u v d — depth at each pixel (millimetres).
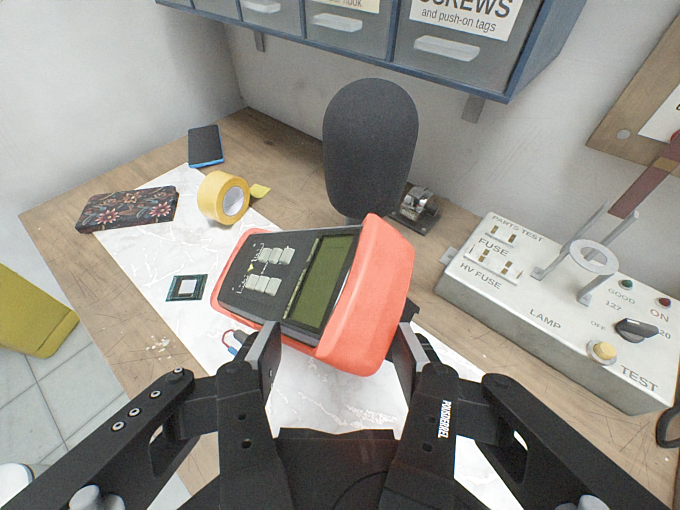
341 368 122
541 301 345
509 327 356
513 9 207
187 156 640
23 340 1135
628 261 400
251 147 658
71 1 466
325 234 155
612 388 306
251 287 180
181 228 499
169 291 419
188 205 535
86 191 570
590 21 291
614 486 60
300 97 640
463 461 291
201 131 685
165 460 88
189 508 57
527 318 332
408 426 70
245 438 67
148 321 395
